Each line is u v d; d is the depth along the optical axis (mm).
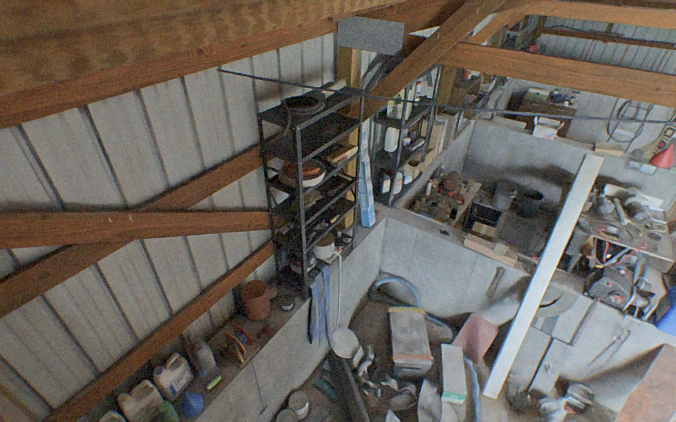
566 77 1904
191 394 2177
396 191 3956
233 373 2374
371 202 3491
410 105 3378
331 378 3505
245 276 2660
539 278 3062
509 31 6379
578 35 9533
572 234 4199
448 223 4117
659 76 1696
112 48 788
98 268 1721
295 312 2770
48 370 1685
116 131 1558
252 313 2650
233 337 2320
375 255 3909
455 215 4128
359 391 3275
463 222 5111
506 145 5632
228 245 2435
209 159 2036
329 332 3483
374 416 3211
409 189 4124
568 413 3297
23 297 1446
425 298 4022
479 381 3532
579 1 9216
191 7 315
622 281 2797
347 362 3500
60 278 1541
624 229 4210
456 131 5103
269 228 2630
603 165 5016
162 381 2095
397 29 2281
